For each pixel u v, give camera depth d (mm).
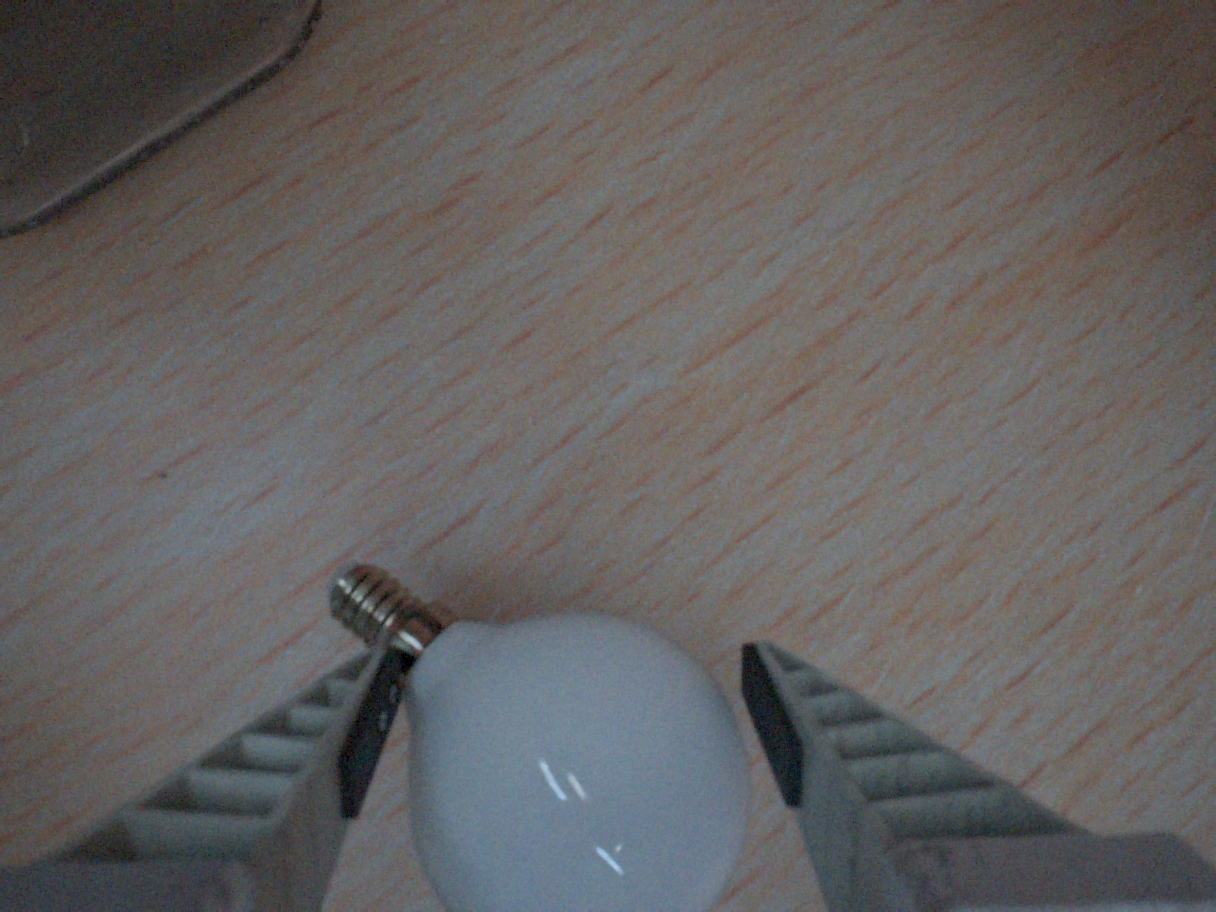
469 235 228
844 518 230
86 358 214
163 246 219
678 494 226
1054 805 227
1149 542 238
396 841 209
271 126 225
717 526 226
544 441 223
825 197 239
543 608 219
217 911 75
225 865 79
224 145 223
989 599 231
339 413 219
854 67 245
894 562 230
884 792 106
